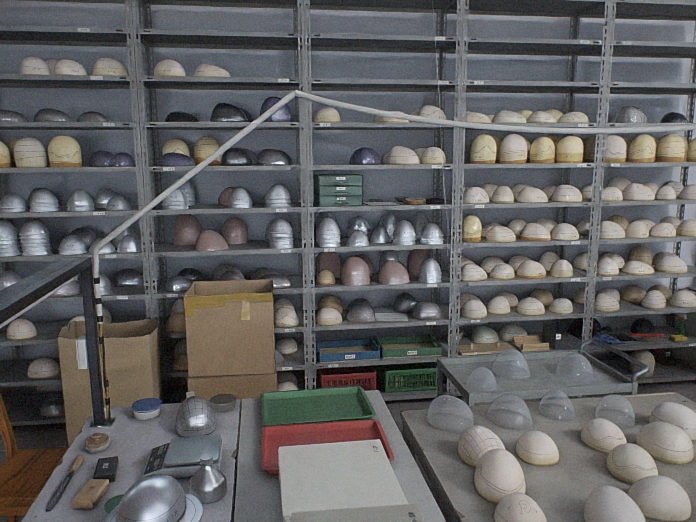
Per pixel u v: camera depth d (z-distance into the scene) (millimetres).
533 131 2104
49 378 3798
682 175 4783
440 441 2129
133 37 3486
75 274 2008
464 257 4389
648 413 2349
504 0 3933
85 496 1749
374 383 4163
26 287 1677
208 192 4247
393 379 4290
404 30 4249
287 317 3968
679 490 1676
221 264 4147
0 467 2527
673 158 4175
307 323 3958
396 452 2062
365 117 4319
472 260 4643
